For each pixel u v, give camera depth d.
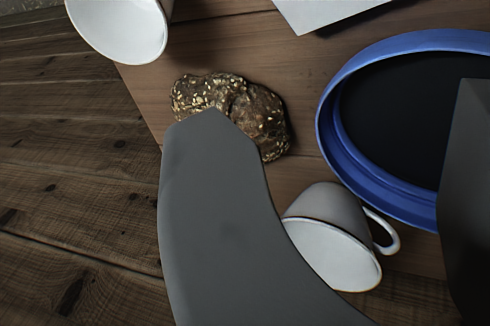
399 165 0.365
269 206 0.088
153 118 0.495
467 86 0.118
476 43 0.260
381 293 0.437
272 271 0.075
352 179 0.369
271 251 0.079
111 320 0.527
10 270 0.663
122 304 0.540
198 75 0.424
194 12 0.384
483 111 0.106
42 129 1.000
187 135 0.118
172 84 0.449
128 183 0.727
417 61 0.308
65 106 1.053
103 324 0.527
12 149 0.976
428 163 0.349
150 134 0.819
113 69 1.125
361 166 0.376
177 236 0.086
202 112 0.126
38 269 0.643
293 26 0.314
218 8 0.369
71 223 0.698
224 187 0.095
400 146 0.352
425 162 0.350
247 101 0.386
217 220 0.088
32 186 0.826
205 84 0.408
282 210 0.476
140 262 0.582
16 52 1.559
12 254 0.691
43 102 1.120
